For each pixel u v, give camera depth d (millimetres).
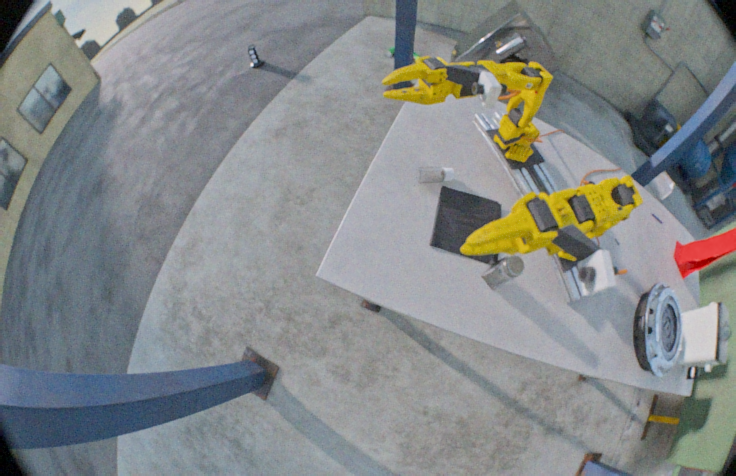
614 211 215
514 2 990
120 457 750
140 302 1229
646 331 346
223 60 2249
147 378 437
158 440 892
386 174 576
